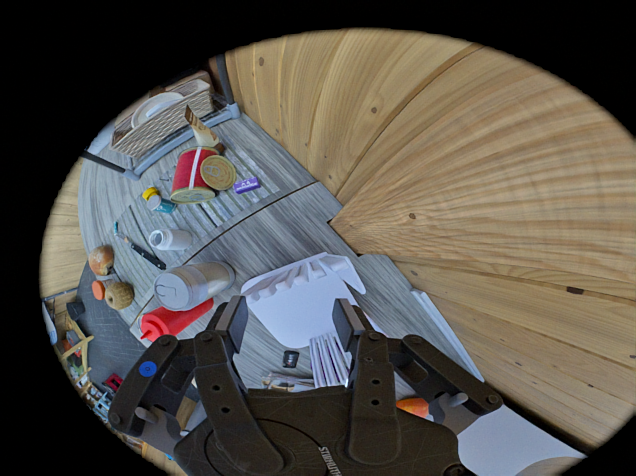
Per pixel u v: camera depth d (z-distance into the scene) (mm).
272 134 243
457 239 100
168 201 202
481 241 85
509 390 386
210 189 215
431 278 295
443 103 50
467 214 78
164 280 139
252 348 332
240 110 194
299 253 325
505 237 69
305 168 301
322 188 309
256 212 302
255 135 241
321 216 322
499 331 227
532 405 281
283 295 319
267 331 335
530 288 126
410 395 512
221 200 265
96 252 125
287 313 327
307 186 320
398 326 420
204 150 167
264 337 336
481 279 183
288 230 311
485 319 240
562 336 113
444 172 65
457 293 259
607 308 57
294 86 78
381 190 117
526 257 66
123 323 741
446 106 52
